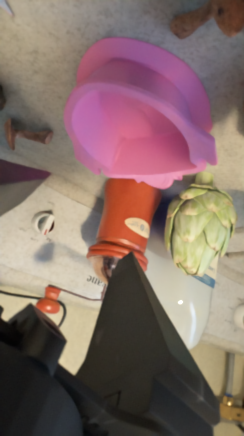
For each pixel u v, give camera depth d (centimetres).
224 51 25.8
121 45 27.1
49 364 7.1
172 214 38.6
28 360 7.0
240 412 94.4
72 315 73.1
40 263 51.9
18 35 28.7
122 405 10.1
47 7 25.6
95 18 25.6
